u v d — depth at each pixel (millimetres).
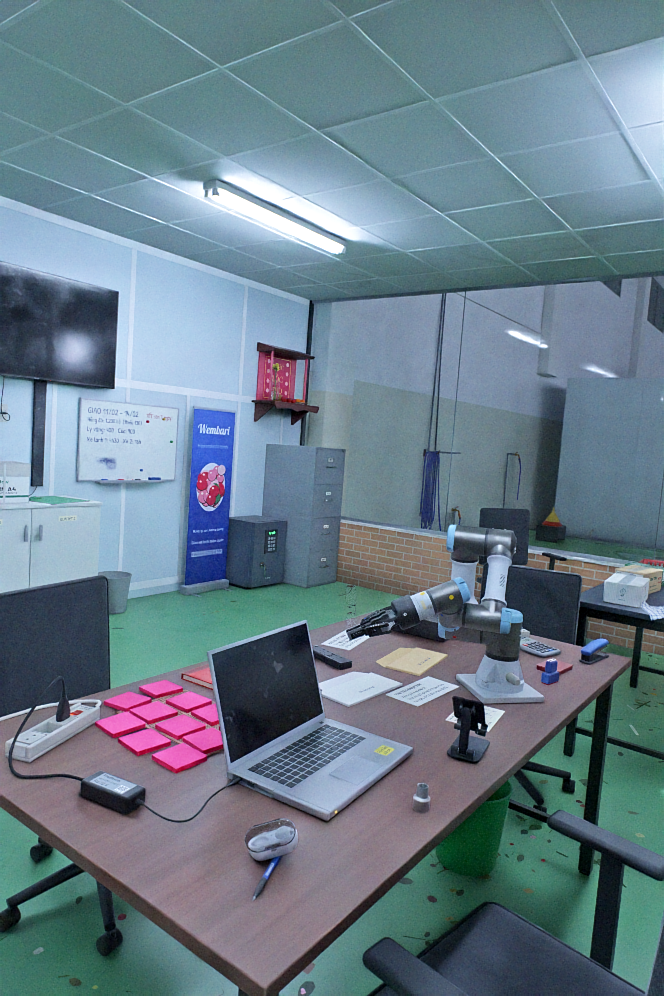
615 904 1291
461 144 3103
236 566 6108
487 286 5712
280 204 4082
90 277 4869
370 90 2686
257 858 1020
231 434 5960
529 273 5219
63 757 1303
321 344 6932
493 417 10789
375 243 4739
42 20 2374
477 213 3991
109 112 3032
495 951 1264
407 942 1903
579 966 1238
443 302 9080
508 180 3475
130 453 5283
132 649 4224
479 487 10652
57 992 1652
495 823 2192
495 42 2311
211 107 2923
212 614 5165
